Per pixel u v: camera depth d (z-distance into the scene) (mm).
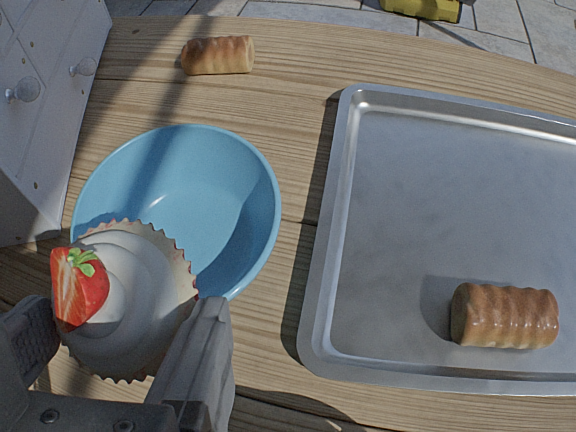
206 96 409
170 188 327
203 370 104
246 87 412
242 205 317
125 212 307
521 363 253
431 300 284
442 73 410
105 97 425
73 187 360
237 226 313
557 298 274
